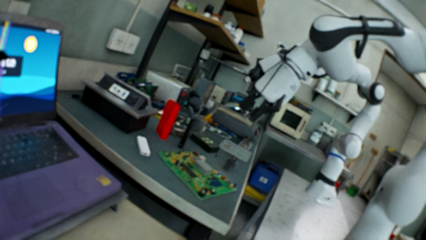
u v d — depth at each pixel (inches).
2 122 9.29
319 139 77.58
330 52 16.15
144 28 37.12
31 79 11.87
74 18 21.73
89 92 24.26
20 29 9.58
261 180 75.57
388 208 9.29
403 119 146.18
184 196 17.77
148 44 37.94
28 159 9.29
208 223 16.91
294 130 69.38
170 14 36.72
